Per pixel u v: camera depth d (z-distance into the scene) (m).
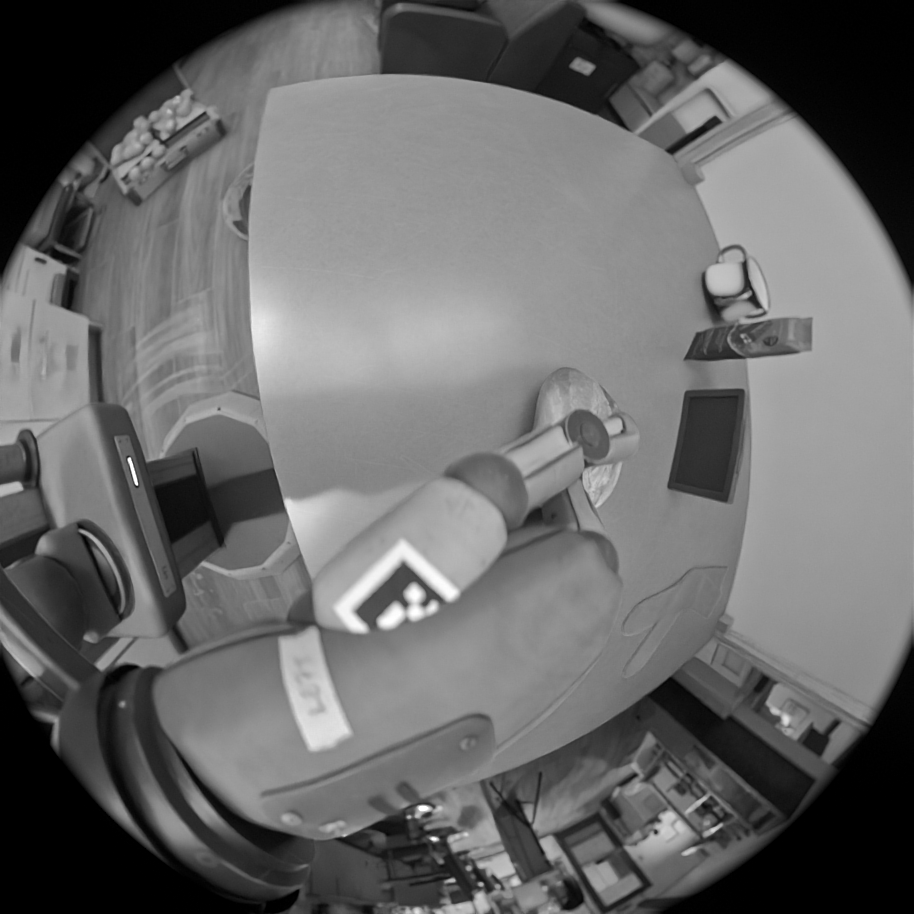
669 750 1.345
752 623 0.431
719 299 0.310
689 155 0.267
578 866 1.708
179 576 0.269
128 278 0.566
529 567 0.050
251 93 0.469
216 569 0.633
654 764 1.599
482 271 0.252
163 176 0.469
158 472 0.427
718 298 0.314
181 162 0.483
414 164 0.213
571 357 0.289
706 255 0.342
